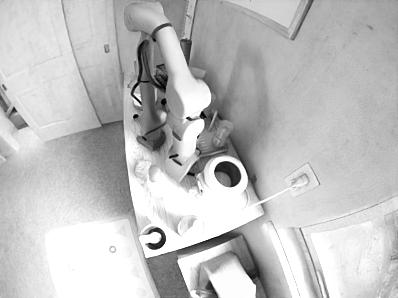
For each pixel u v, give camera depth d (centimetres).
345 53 18.3
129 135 60.7
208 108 77.8
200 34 75.5
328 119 27.1
